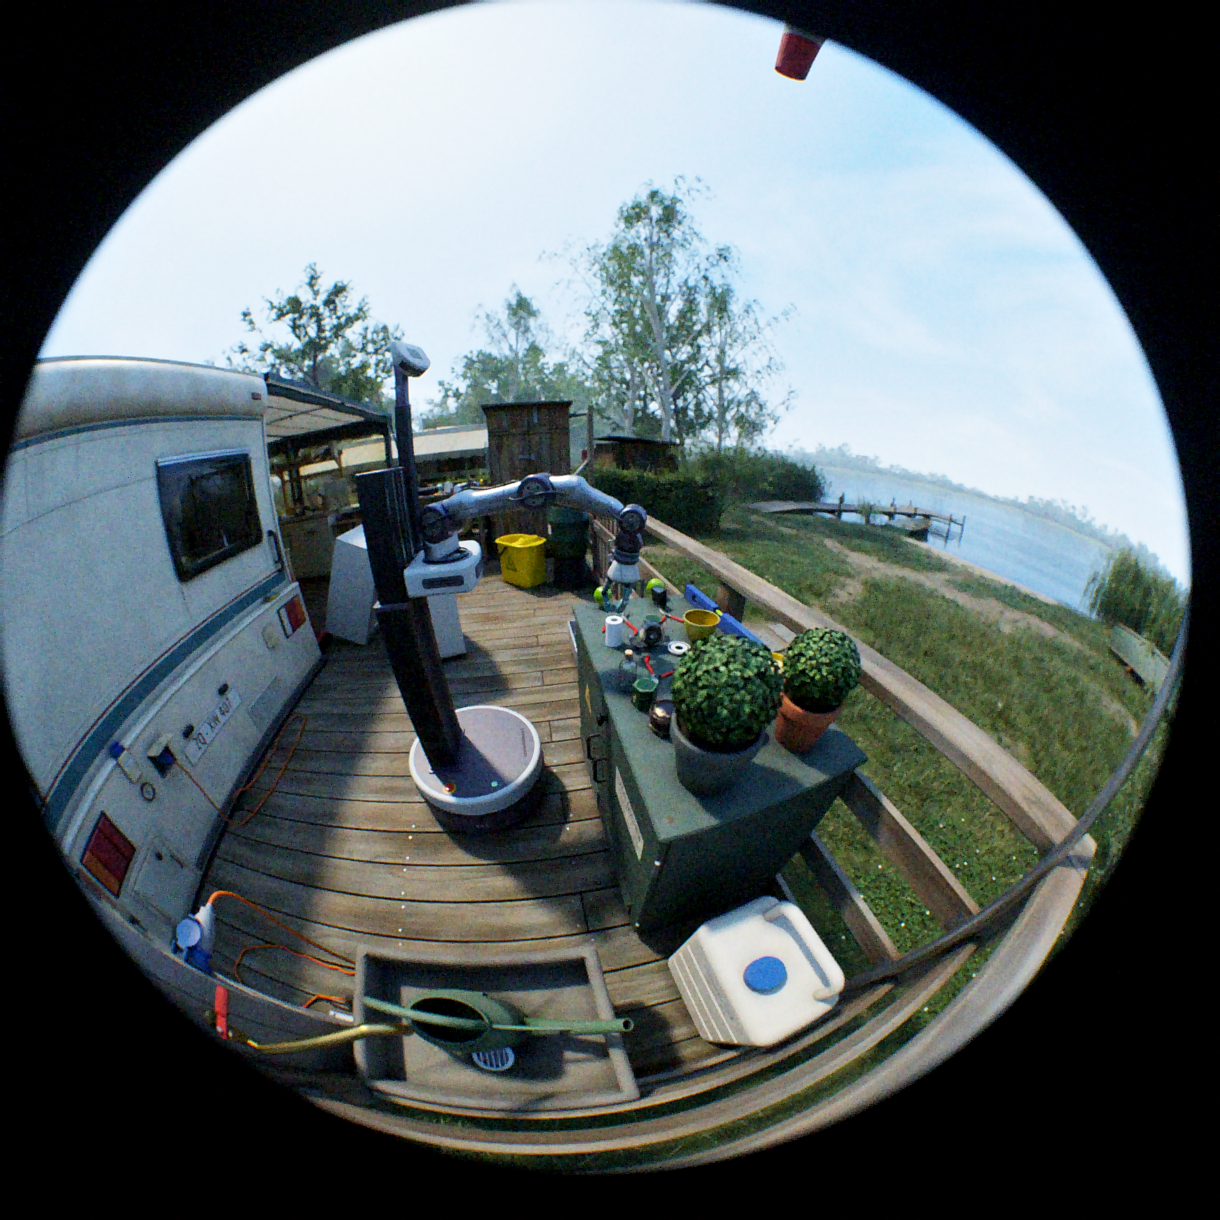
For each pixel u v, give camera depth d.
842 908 0.476
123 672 0.485
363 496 0.746
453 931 0.693
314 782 1.148
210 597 1.086
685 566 5.257
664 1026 0.411
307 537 3.338
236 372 1.077
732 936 0.410
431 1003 0.311
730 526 8.231
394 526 0.809
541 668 2.105
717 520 7.327
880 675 0.507
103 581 0.423
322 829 0.940
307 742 1.363
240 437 1.253
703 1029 0.345
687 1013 0.443
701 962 0.409
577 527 3.029
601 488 6.603
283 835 0.847
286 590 1.707
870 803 0.497
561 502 0.794
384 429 3.712
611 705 0.733
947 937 0.154
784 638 3.280
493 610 2.873
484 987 0.400
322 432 3.509
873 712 2.077
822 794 0.536
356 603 2.174
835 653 0.481
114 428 0.377
